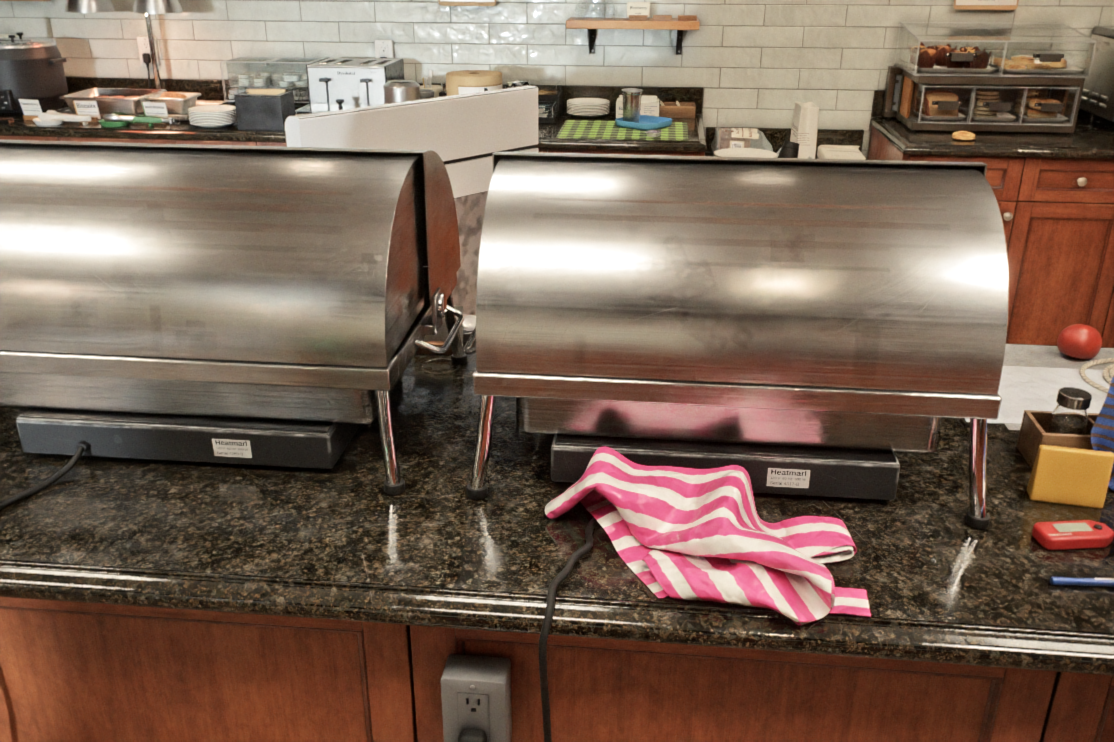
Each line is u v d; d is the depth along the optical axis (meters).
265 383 1.200
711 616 1.017
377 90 3.723
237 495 1.226
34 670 1.213
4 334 1.219
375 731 1.183
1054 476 1.200
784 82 3.910
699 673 1.108
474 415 1.435
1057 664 0.972
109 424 1.279
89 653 1.193
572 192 1.189
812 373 1.125
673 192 1.181
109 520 1.173
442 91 3.947
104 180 1.245
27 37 4.009
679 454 1.207
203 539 1.136
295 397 1.258
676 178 1.204
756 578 1.014
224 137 3.581
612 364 1.147
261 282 1.175
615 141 3.455
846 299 1.109
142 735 1.237
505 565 1.089
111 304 1.195
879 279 1.108
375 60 3.882
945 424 1.411
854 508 1.201
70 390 1.290
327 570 1.080
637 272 1.134
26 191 1.240
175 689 1.201
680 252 1.136
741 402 1.142
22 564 1.093
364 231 1.177
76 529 1.155
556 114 3.810
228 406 1.274
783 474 1.201
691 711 1.130
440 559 1.100
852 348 1.112
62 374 1.225
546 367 1.158
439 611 1.032
